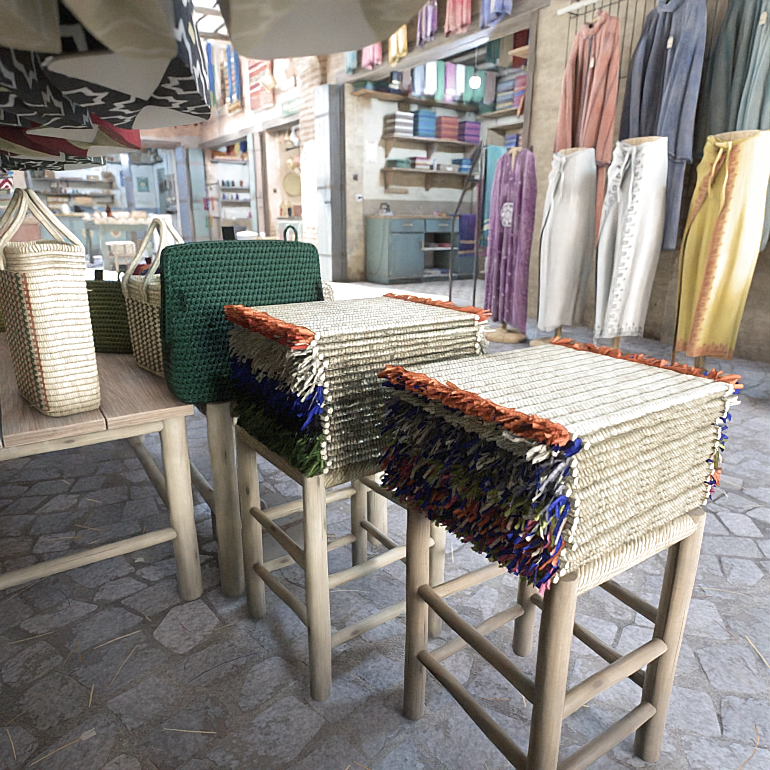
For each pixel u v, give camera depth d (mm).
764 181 2534
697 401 687
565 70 3953
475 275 4255
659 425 655
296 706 967
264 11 255
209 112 570
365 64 6115
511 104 7002
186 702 977
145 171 14776
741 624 1171
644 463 654
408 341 899
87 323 1026
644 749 866
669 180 3387
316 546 885
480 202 4108
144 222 8897
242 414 1041
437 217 7233
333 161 6935
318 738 911
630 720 814
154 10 249
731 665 1062
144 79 426
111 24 278
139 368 1372
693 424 695
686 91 3207
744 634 1143
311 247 1204
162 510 1618
